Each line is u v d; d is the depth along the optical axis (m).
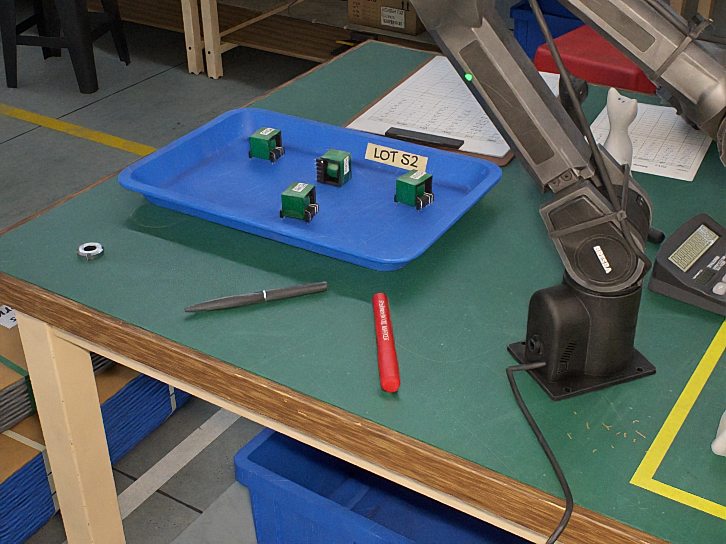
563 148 0.752
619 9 0.685
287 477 1.394
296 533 1.302
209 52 3.499
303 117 1.323
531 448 0.766
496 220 1.076
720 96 0.690
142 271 0.994
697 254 0.965
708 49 0.698
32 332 1.068
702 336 0.889
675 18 0.678
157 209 1.106
